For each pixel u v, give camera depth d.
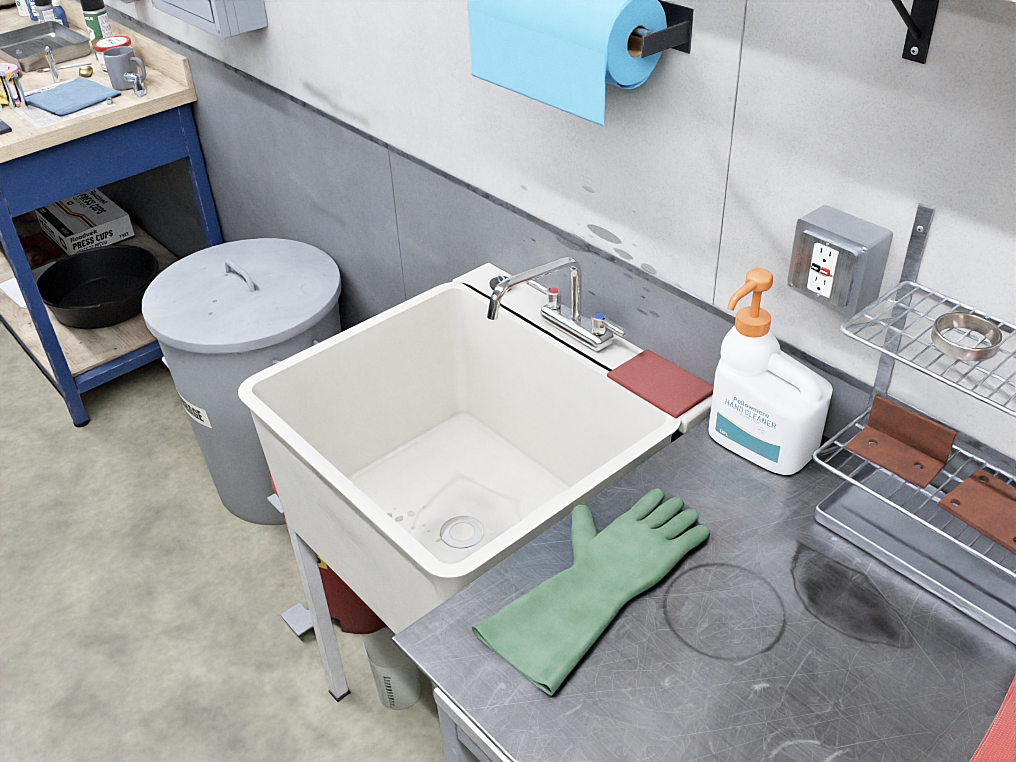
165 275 2.341
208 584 2.371
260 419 1.563
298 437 1.477
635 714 1.048
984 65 0.995
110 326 3.007
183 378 2.242
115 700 2.111
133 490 2.645
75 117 2.458
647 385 1.539
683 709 1.051
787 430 1.286
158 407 2.932
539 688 1.078
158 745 2.021
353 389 1.745
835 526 1.241
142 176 3.278
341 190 2.213
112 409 2.931
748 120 1.260
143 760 1.993
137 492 2.638
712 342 1.497
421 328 1.797
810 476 1.333
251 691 2.123
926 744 1.005
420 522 1.736
